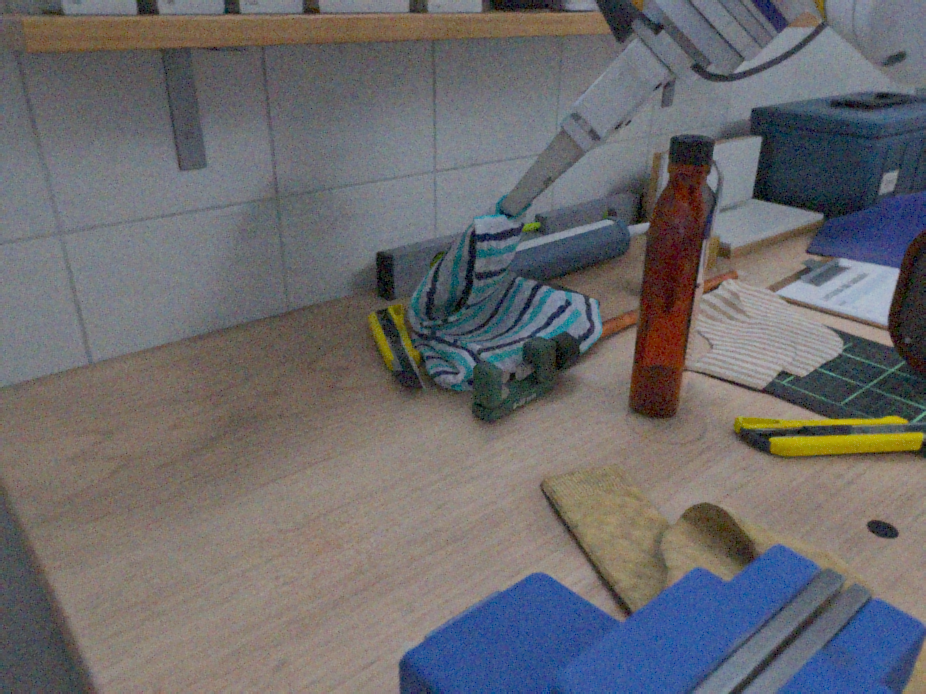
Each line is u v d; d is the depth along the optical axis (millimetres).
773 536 420
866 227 978
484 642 293
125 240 659
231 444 551
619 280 879
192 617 398
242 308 755
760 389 629
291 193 747
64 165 607
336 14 599
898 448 543
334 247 802
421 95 808
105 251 651
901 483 514
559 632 296
